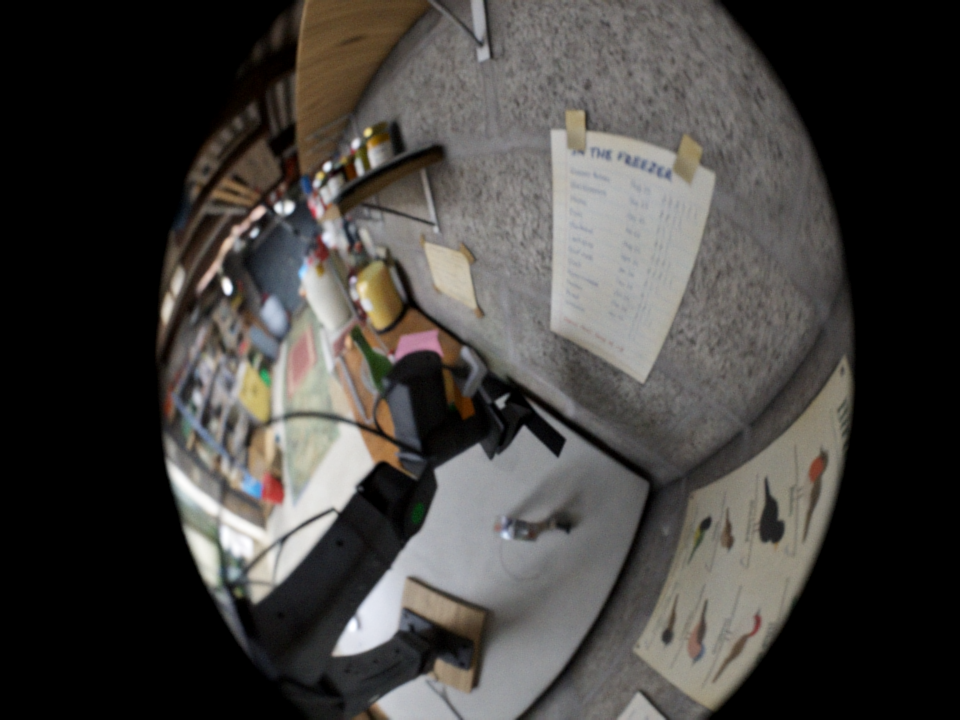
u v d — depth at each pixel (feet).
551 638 0.780
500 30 0.371
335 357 2.587
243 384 3.516
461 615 0.897
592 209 0.728
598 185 0.648
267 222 6.161
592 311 1.030
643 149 0.443
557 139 0.627
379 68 0.679
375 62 0.563
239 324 4.207
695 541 0.594
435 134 0.946
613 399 1.293
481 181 1.006
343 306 2.887
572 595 0.952
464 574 1.116
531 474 1.515
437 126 0.897
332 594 0.202
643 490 1.266
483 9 0.290
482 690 0.531
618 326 0.960
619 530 1.148
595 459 1.500
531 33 0.345
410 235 1.900
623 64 0.282
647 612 0.598
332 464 4.264
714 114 0.170
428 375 0.648
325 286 2.451
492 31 0.384
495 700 0.471
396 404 0.618
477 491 1.479
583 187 0.695
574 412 1.717
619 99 0.385
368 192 0.755
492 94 0.625
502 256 1.268
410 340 2.457
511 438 0.991
